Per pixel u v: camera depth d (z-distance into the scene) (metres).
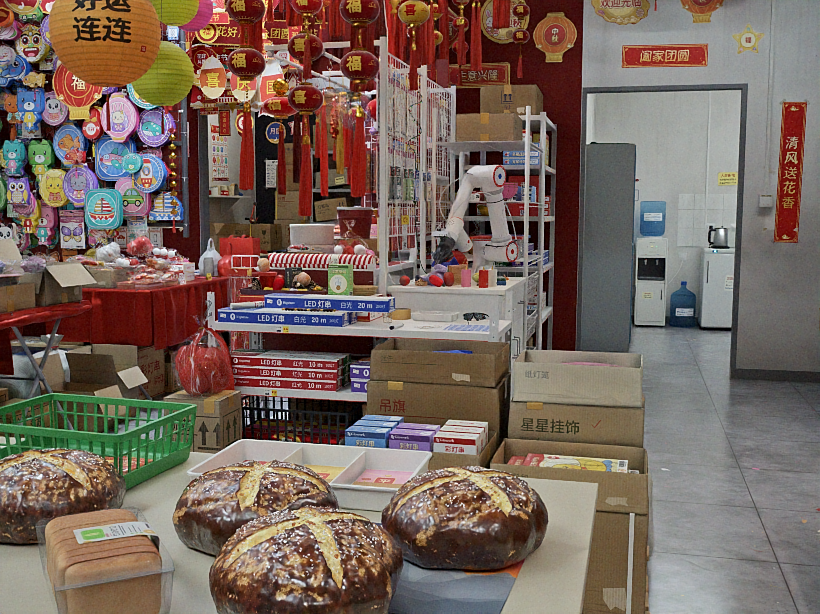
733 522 3.482
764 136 6.297
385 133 4.291
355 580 0.919
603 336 7.837
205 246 7.471
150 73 4.004
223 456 1.510
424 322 4.105
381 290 4.378
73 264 4.553
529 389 2.676
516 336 4.814
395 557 0.996
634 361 2.851
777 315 6.402
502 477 1.171
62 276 4.397
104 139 6.007
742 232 6.401
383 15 5.039
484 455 2.491
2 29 5.994
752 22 6.237
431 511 1.101
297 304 4.048
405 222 4.759
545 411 2.665
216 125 8.905
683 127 9.534
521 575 1.097
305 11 3.517
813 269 6.309
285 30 6.689
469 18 6.716
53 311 4.334
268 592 0.906
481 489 1.123
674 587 2.874
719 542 3.269
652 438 4.786
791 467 4.240
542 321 5.976
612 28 6.473
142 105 5.852
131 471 1.486
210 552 1.140
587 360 2.888
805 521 3.488
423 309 4.347
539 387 2.667
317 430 4.210
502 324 4.044
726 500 3.750
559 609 1.002
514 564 1.127
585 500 1.385
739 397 5.860
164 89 4.046
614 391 2.613
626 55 6.468
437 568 1.105
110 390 4.901
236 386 4.066
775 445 4.644
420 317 4.155
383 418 2.700
